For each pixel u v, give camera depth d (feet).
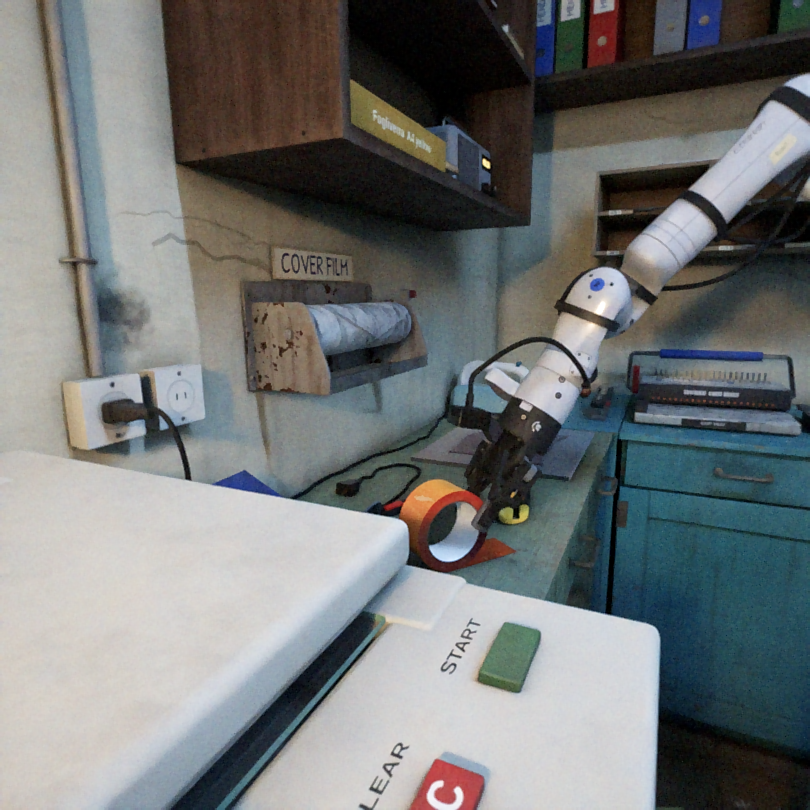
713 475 4.165
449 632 0.861
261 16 1.905
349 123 1.889
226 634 0.664
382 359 3.661
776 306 5.292
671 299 5.671
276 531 0.953
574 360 2.178
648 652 0.809
